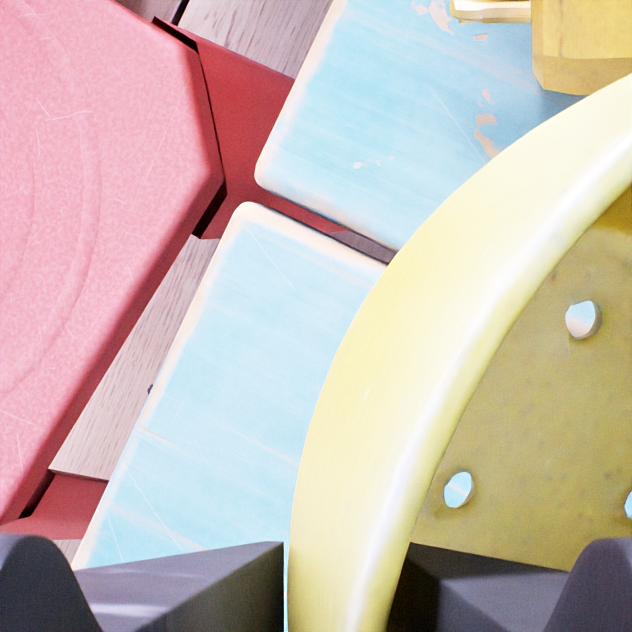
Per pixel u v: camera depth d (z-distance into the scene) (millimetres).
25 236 621
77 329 616
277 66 1061
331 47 299
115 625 75
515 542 172
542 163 101
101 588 89
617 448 174
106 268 614
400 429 93
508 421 168
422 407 91
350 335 123
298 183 301
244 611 105
